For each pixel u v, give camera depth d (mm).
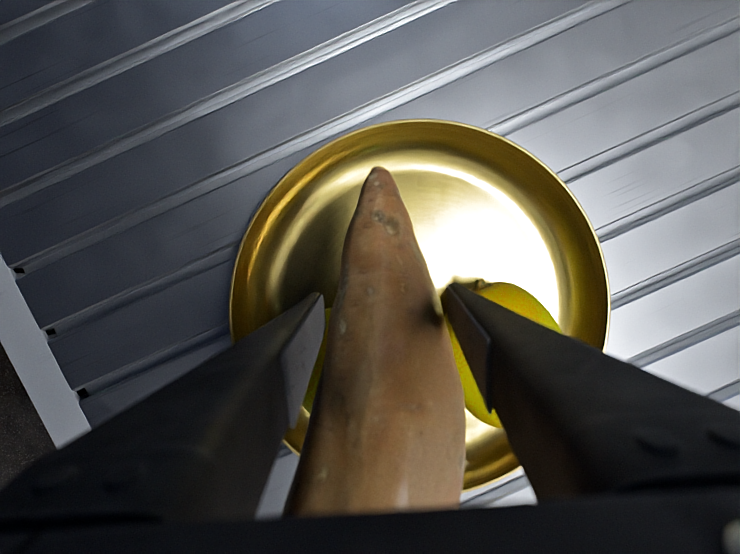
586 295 279
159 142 278
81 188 279
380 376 129
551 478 63
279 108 278
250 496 71
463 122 281
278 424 90
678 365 295
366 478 118
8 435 1044
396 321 138
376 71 278
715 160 286
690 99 283
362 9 275
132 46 274
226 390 77
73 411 293
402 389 127
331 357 144
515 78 280
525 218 284
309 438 135
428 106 280
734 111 284
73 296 284
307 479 126
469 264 286
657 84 282
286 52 276
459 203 283
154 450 58
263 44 275
